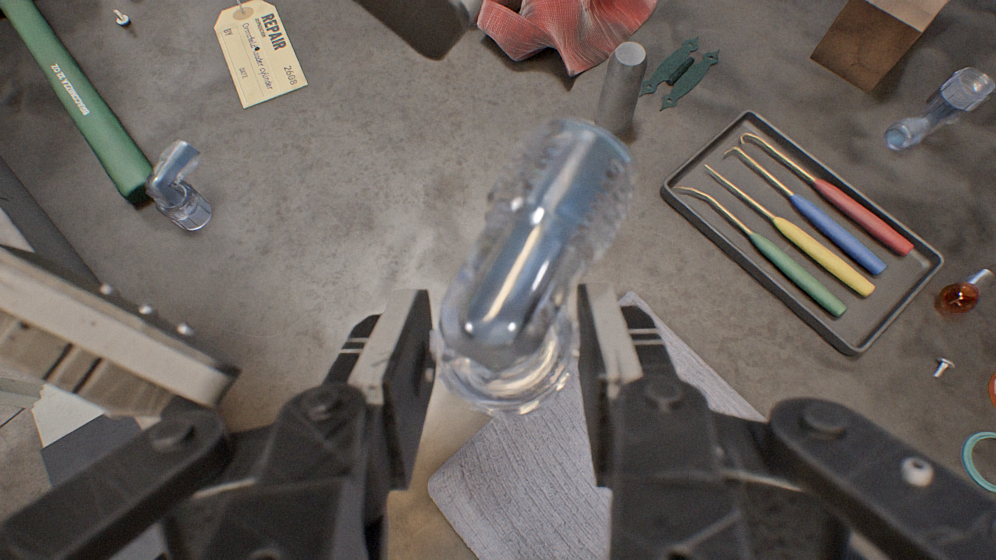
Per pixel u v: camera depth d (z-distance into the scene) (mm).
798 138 477
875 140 475
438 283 439
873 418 395
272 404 409
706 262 440
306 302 436
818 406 70
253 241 456
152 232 461
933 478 60
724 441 75
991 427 391
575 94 499
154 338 81
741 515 51
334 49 524
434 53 120
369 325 111
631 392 78
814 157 452
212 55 525
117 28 539
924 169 464
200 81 514
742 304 427
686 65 500
